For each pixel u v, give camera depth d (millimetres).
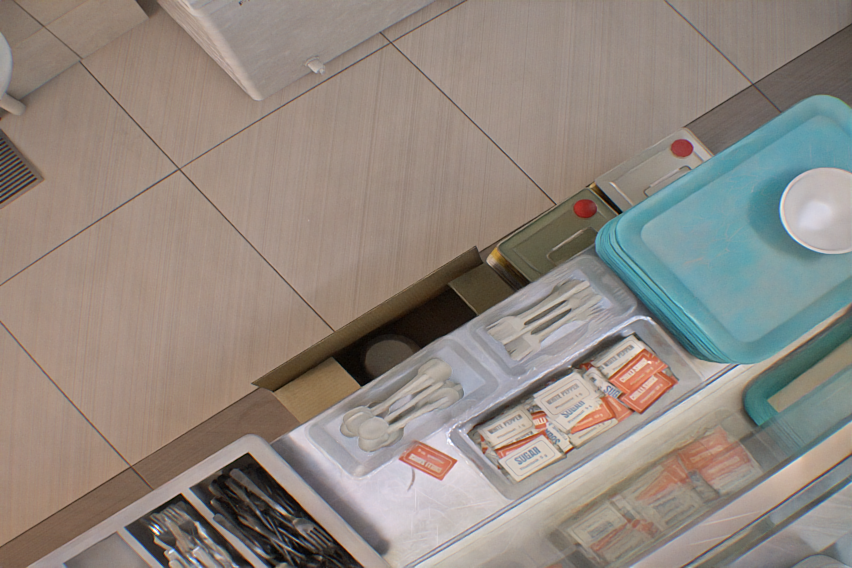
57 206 2506
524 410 1544
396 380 1632
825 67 2535
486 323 1639
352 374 2226
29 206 2506
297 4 2003
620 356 1549
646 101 2526
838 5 2547
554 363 1634
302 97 2525
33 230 2502
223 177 2511
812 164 1468
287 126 2520
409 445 1621
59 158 2514
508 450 1537
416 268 2498
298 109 2523
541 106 2525
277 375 2006
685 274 1456
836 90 2531
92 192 2509
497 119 2522
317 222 2505
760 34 2540
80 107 2524
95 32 2427
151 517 1524
